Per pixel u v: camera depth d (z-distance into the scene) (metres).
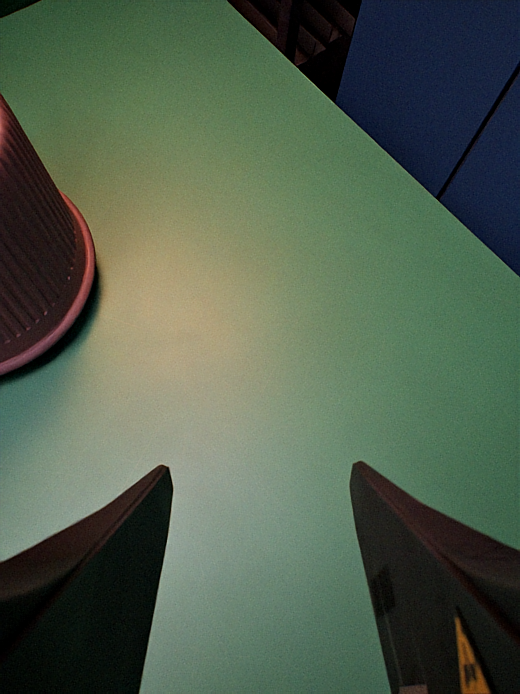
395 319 0.486
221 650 0.382
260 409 0.446
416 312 0.490
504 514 0.432
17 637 0.063
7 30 0.566
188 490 0.418
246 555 0.405
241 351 0.462
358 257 0.506
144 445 0.427
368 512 0.128
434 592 0.086
